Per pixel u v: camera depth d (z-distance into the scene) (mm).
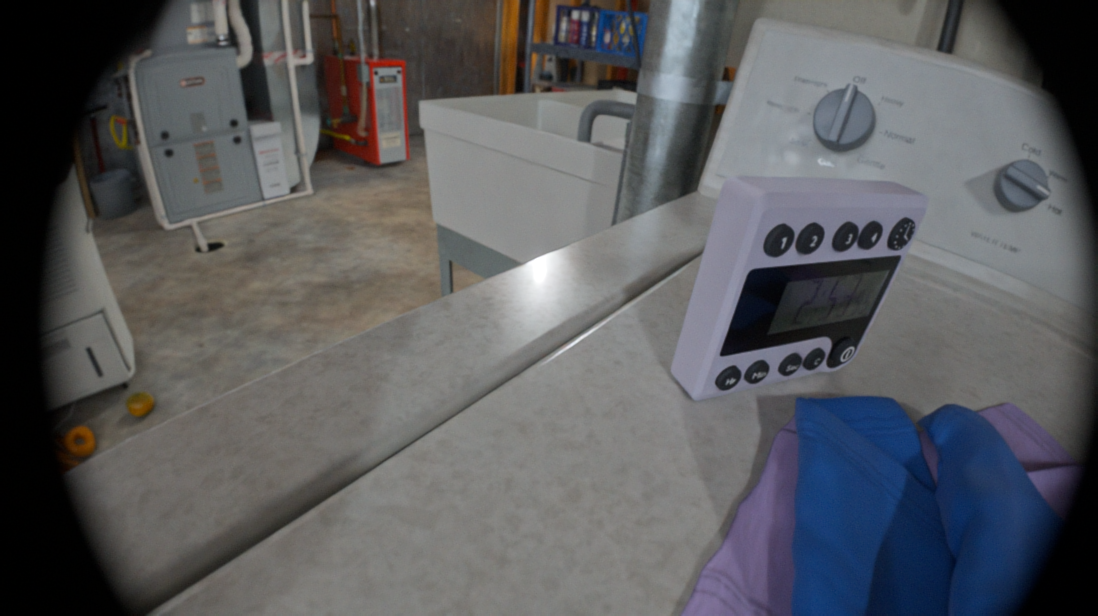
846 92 353
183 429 157
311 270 2054
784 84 408
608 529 146
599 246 332
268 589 116
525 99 1373
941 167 348
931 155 351
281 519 140
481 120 994
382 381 192
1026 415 209
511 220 1072
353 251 2247
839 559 125
